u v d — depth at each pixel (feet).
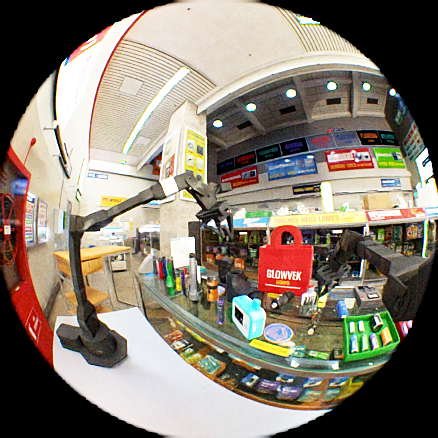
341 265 0.817
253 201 32.521
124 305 5.115
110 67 2.908
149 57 3.645
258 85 7.942
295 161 25.131
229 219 1.268
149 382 0.446
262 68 5.396
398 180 7.901
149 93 7.475
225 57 4.639
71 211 9.256
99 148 13.302
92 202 15.767
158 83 6.609
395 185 8.825
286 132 26.045
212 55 4.448
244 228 6.348
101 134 10.706
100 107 6.643
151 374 0.555
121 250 4.755
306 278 1.475
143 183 23.195
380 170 11.564
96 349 0.486
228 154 37.933
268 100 19.209
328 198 4.301
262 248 1.922
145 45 2.360
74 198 10.220
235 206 36.012
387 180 10.432
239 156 34.775
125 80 5.011
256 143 31.742
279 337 0.817
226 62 5.129
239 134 32.558
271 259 1.827
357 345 0.291
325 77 8.411
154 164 24.664
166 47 3.103
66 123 2.725
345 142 16.413
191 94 8.600
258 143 31.352
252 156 32.121
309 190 23.444
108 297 3.447
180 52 3.857
